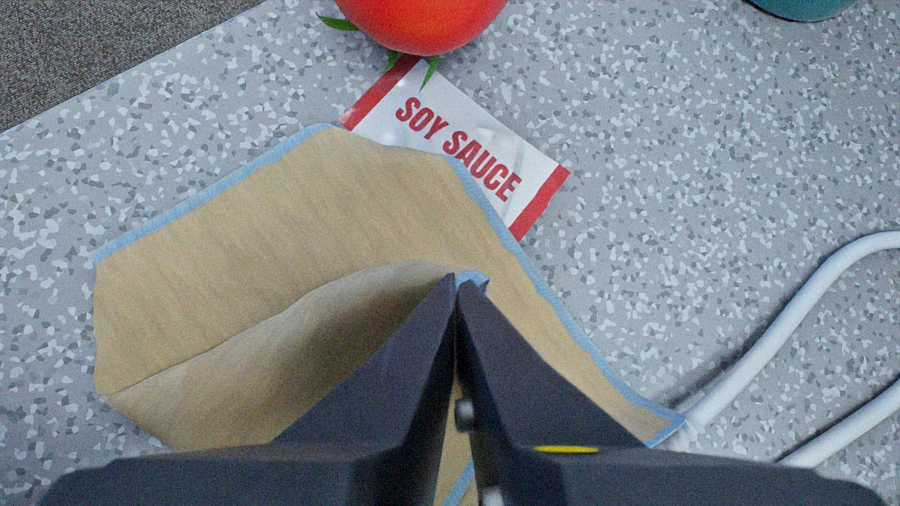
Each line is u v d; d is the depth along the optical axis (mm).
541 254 205
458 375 118
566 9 225
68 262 179
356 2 164
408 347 94
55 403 171
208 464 51
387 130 201
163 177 188
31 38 1067
